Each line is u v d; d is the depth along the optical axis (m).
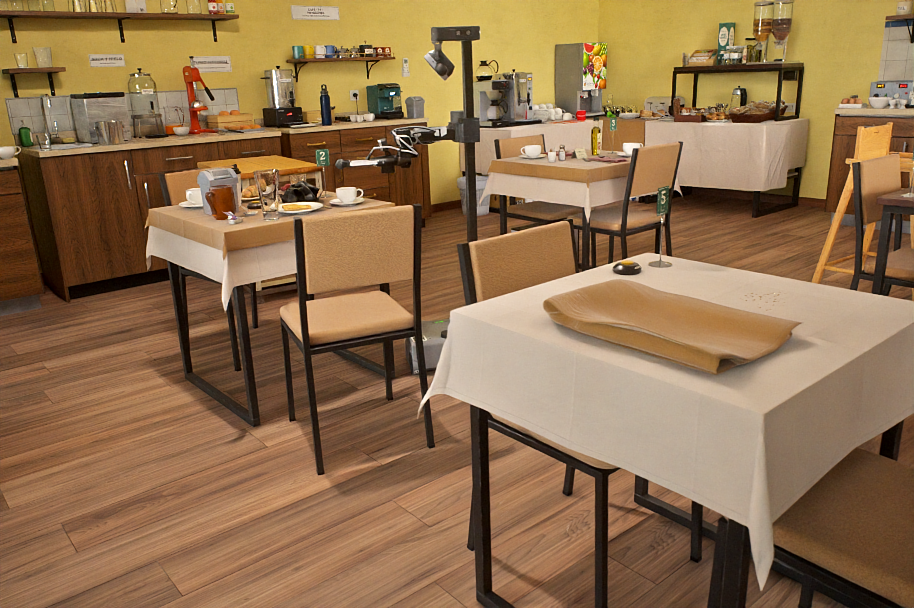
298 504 2.257
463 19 6.651
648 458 1.254
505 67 7.084
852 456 1.516
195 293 4.550
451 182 6.951
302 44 5.721
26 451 2.653
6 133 4.597
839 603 1.761
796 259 4.788
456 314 1.584
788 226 5.739
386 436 2.659
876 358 1.327
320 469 2.415
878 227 5.517
